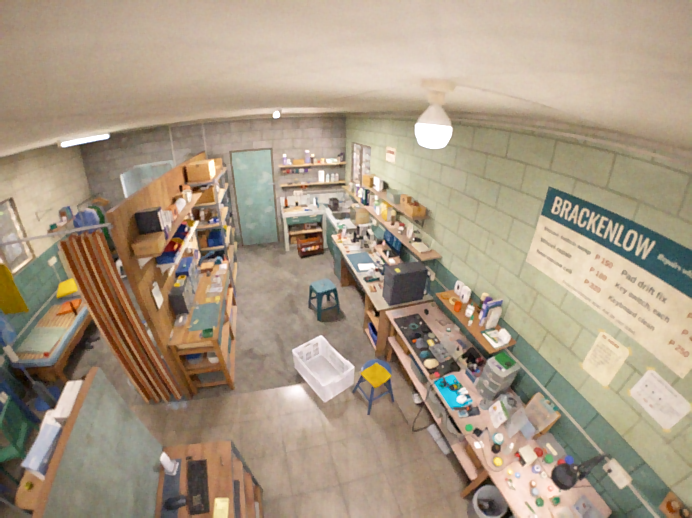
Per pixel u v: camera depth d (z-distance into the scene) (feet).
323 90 3.491
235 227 18.454
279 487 6.204
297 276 15.839
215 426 7.650
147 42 0.838
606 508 3.314
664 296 2.909
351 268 11.971
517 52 0.989
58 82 0.983
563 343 4.930
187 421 7.651
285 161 17.091
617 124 2.364
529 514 3.651
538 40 0.781
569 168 4.389
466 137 7.126
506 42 0.894
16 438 4.213
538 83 1.526
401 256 12.266
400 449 7.304
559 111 2.609
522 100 2.420
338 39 1.123
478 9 0.647
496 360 6.002
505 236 6.369
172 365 7.490
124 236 5.625
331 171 18.633
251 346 10.928
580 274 4.461
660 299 2.974
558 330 5.052
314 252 17.887
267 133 16.207
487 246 7.047
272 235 19.543
